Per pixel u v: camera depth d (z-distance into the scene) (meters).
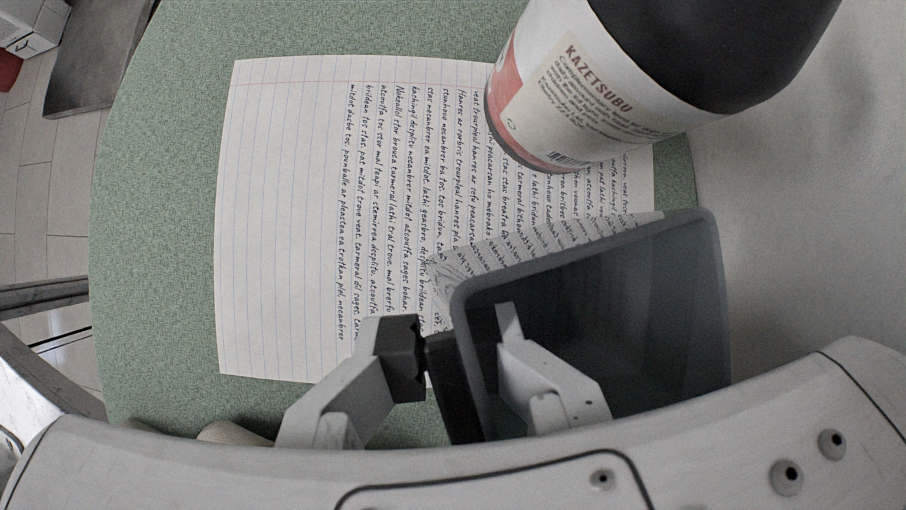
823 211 0.134
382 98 0.171
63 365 0.899
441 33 0.174
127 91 0.151
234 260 0.164
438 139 0.175
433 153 0.175
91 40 0.811
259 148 0.164
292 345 0.169
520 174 0.181
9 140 0.815
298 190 0.167
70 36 0.788
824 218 0.134
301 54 0.165
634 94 0.079
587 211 0.186
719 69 0.057
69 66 0.799
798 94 0.143
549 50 0.093
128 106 0.152
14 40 0.610
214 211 0.162
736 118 0.198
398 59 0.171
